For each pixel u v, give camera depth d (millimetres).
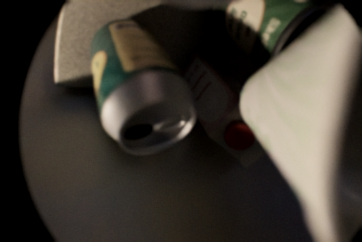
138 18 147
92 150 149
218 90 179
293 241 193
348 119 86
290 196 257
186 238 138
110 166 148
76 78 158
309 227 226
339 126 92
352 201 56
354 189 61
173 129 117
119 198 133
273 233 188
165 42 180
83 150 144
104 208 122
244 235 168
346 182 66
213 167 216
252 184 231
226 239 155
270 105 54
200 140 240
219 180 205
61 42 125
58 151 130
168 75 95
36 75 165
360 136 77
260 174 257
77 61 146
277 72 54
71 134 147
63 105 163
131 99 86
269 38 120
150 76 89
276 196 239
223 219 170
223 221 168
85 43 138
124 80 86
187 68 215
